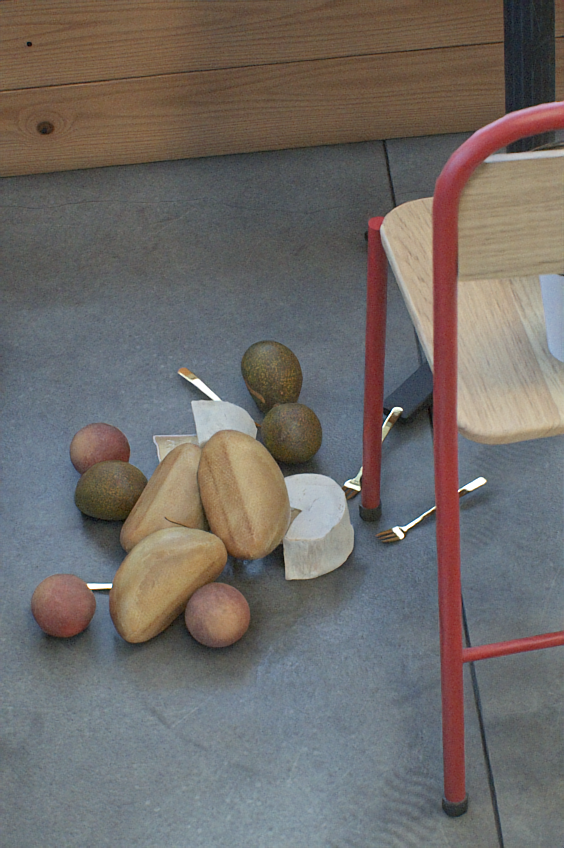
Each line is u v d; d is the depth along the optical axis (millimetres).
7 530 2673
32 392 2862
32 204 3173
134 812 2337
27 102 3147
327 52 3123
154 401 2830
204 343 2910
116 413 2819
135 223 3119
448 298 1895
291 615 2534
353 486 2683
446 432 2025
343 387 2823
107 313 2972
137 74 3128
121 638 2527
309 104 3178
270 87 3155
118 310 2975
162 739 2410
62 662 2506
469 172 1792
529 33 2584
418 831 2290
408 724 2399
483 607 2520
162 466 2612
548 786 2321
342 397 2809
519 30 2585
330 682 2453
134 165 3226
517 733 2378
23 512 2695
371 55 3132
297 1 3066
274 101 3171
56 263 3064
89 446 2680
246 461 2522
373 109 3190
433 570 2570
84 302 2994
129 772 2378
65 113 3163
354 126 3207
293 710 2427
